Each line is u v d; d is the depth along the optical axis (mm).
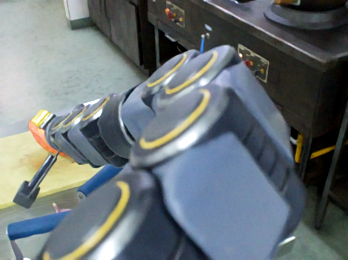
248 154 148
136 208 120
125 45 3271
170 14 2439
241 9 1973
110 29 3527
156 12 2697
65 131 389
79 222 129
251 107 172
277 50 1703
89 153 379
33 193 507
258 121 176
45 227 652
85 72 3347
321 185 2170
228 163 141
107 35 3652
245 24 1821
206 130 143
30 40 3943
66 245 124
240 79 180
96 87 3135
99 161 378
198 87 180
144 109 270
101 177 735
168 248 121
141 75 3266
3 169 947
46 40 3927
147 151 156
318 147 2131
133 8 2879
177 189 129
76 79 3254
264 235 145
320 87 1550
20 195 498
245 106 163
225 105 148
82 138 361
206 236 129
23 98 3042
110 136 320
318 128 1667
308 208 2041
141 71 3322
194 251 128
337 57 1497
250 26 1792
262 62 1818
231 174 141
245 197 143
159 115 172
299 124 1706
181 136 145
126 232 114
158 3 2627
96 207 130
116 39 3447
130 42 3149
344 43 1612
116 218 122
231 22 1917
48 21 4347
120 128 304
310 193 2126
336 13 1745
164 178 134
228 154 142
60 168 942
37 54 3672
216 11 2004
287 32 1723
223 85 160
